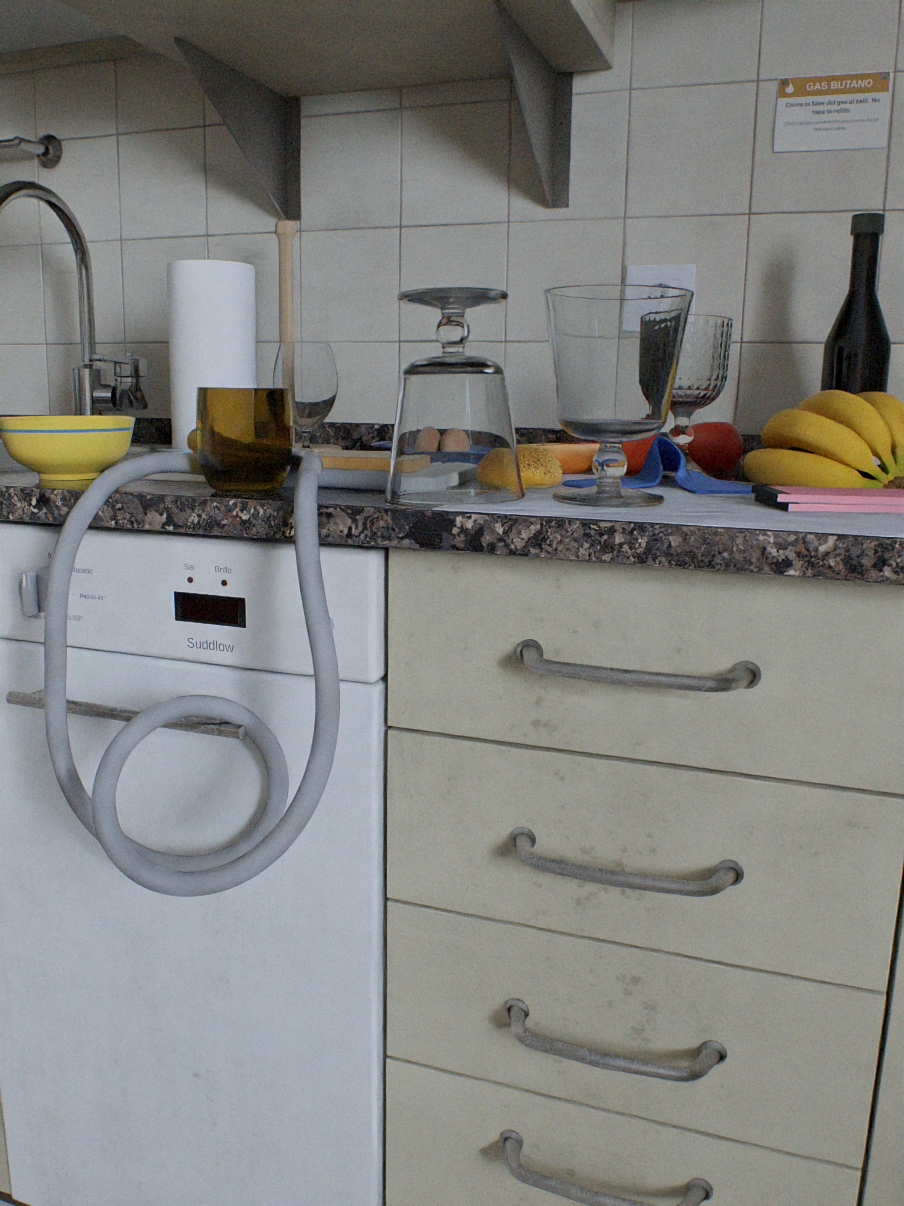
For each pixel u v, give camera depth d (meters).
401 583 0.796
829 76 1.131
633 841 0.770
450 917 0.838
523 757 0.788
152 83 1.424
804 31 1.133
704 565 0.674
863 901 0.718
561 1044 0.779
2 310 1.585
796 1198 0.778
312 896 0.871
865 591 0.679
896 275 1.149
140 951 0.951
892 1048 0.730
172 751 0.893
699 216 1.210
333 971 0.878
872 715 0.693
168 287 1.138
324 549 0.801
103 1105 1.008
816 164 1.156
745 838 0.740
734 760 0.732
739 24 1.155
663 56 1.189
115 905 0.951
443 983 0.852
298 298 1.408
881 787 0.699
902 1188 0.747
